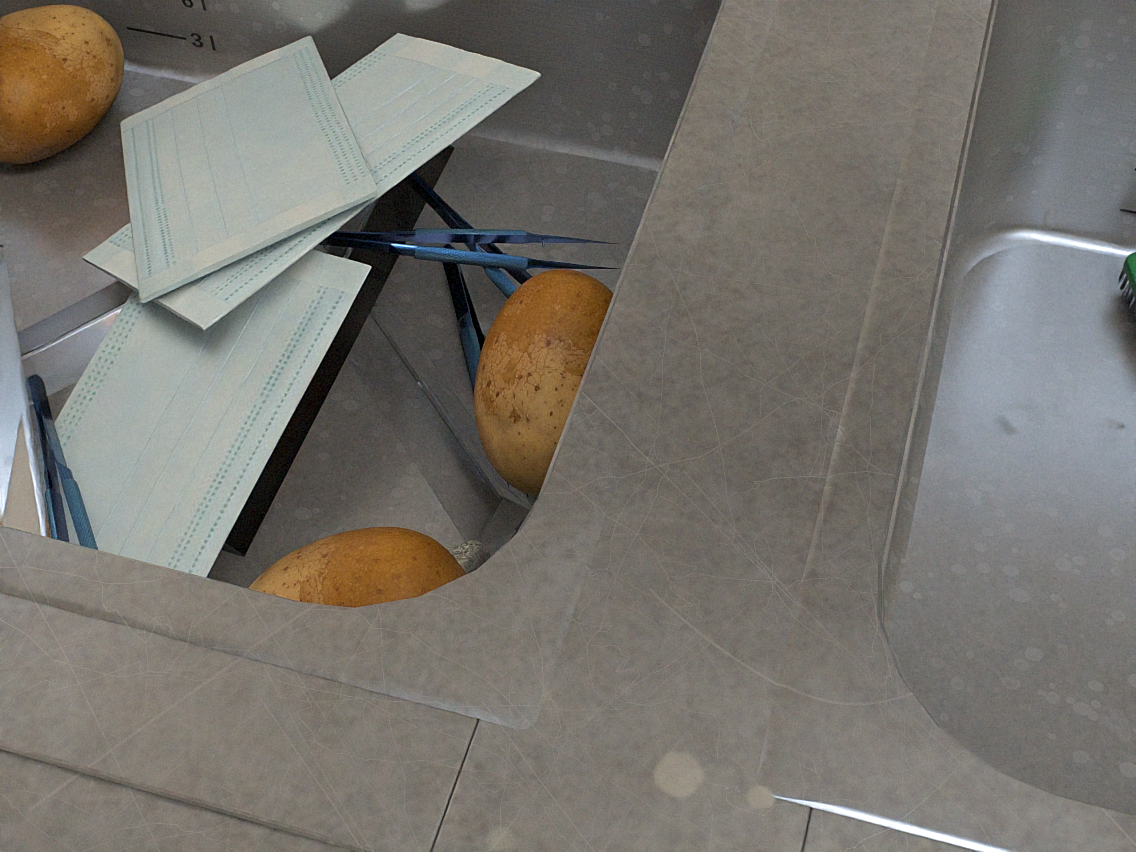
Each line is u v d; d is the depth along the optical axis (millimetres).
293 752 309
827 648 320
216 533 543
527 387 540
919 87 428
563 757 307
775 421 358
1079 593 558
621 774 305
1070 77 604
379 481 595
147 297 560
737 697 315
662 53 654
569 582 331
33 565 336
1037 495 584
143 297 560
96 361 595
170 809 302
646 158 699
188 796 302
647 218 397
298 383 562
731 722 311
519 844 296
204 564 539
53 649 325
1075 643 545
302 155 604
